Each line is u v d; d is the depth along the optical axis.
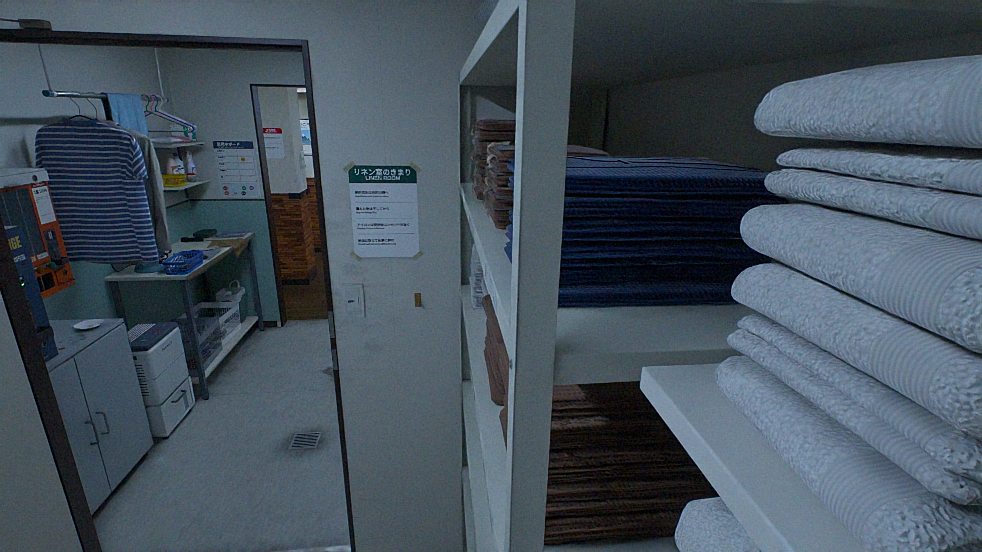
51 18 1.332
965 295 0.175
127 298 3.142
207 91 3.727
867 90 0.215
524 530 0.502
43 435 1.677
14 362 1.569
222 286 4.200
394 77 1.478
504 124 1.187
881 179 0.234
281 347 3.989
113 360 2.407
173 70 3.657
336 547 2.161
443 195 1.605
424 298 1.708
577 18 0.447
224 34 1.391
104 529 2.233
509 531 0.503
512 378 0.459
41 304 2.032
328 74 1.454
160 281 3.516
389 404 1.821
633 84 1.332
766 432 0.285
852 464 0.234
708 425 0.313
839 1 0.379
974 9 0.394
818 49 0.609
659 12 0.415
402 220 1.612
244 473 2.595
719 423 0.315
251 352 3.897
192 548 2.145
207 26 1.380
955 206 0.193
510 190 0.904
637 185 0.527
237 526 2.264
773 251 0.280
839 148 0.258
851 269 0.223
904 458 0.214
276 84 3.764
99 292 2.885
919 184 0.215
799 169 0.286
